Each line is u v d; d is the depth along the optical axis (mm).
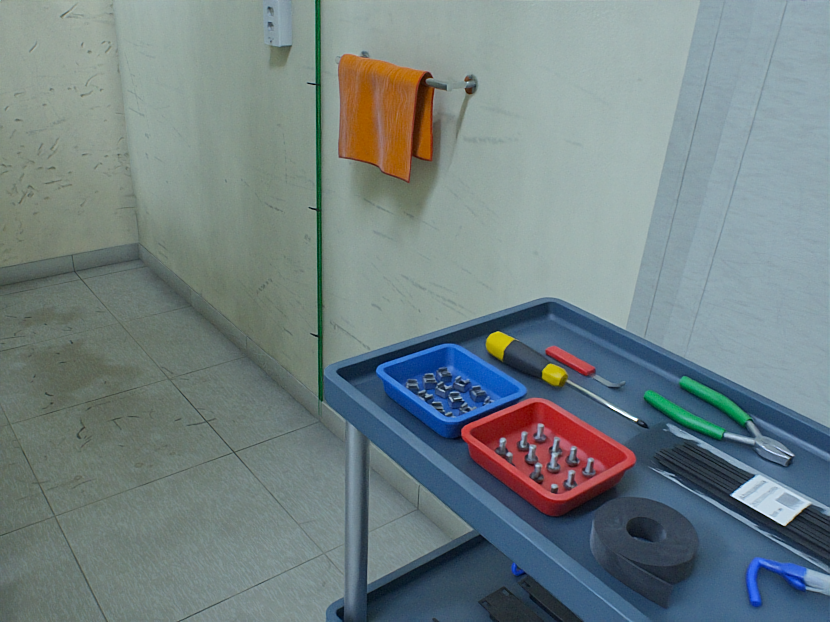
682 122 955
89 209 2967
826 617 508
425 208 1545
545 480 626
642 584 517
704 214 891
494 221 1390
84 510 1766
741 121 842
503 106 1304
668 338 949
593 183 1188
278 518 1775
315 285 1996
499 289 1422
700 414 734
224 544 1690
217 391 2262
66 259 2976
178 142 2536
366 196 1706
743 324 869
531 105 1253
